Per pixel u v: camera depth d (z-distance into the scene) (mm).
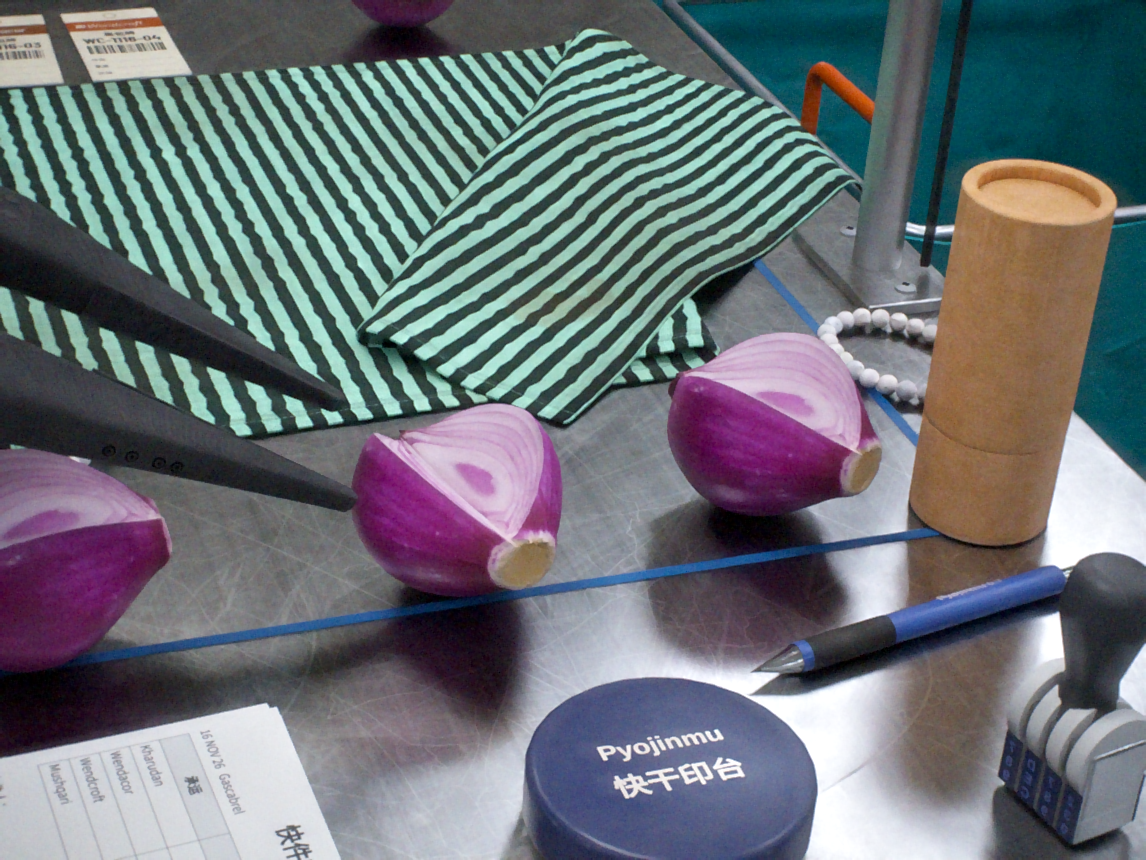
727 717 645
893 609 736
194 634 699
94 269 683
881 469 814
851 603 738
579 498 783
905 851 632
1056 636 729
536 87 1111
